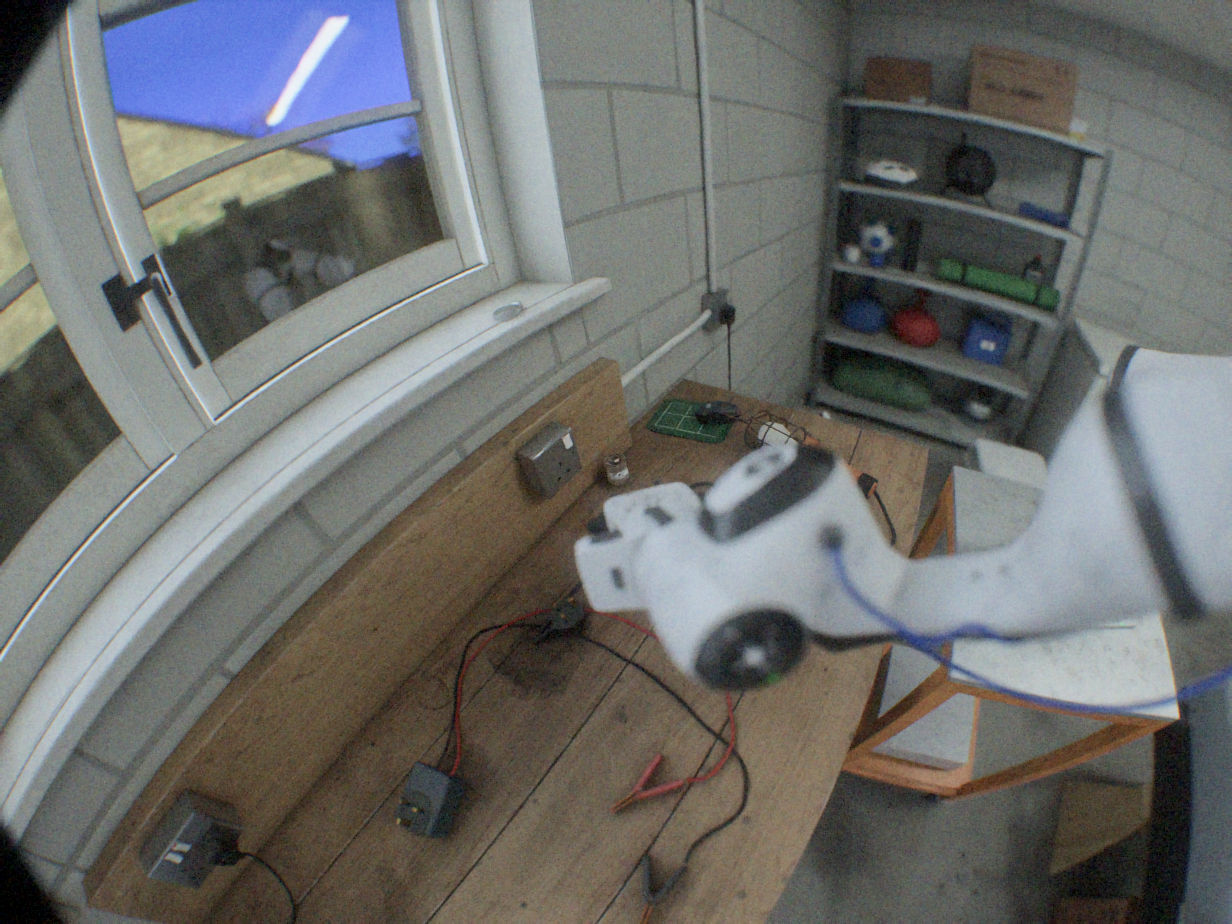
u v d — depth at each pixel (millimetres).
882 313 2046
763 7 746
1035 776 554
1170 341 1311
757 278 1294
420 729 447
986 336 1786
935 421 2163
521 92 448
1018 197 1463
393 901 267
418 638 509
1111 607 124
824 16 1071
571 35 414
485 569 603
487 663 529
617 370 749
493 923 272
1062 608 150
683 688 501
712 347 1168
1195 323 1160
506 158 541
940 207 1731
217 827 189
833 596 274
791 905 771
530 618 585
